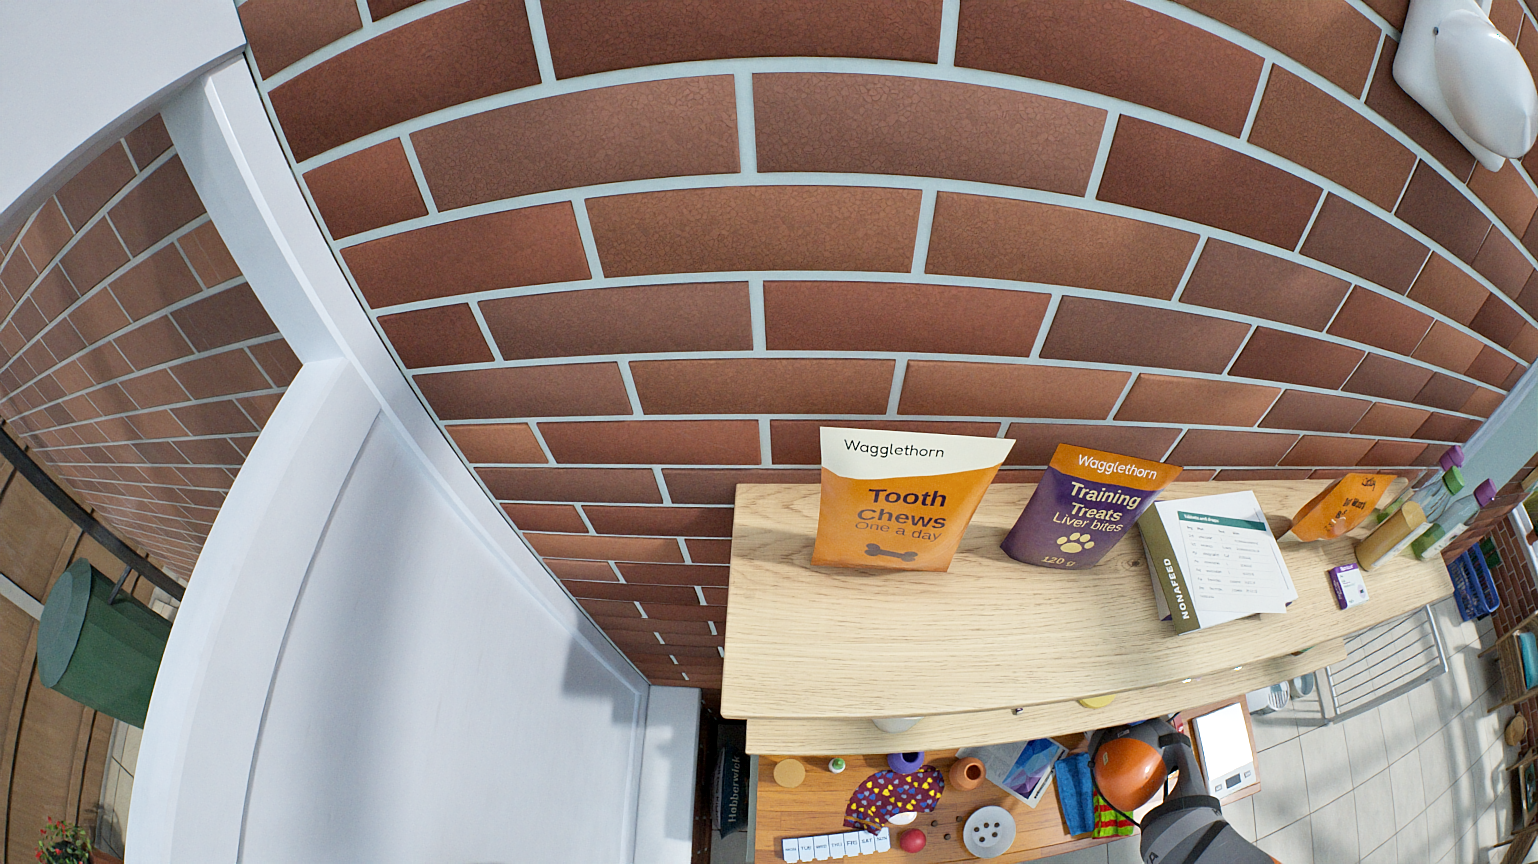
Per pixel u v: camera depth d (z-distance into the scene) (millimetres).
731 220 329
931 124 266
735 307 387
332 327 344
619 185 311
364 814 339
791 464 539
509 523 673
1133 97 226
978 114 257
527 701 712
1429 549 392
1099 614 457
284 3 159
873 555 451
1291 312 324
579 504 625
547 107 260
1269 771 1405
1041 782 885
